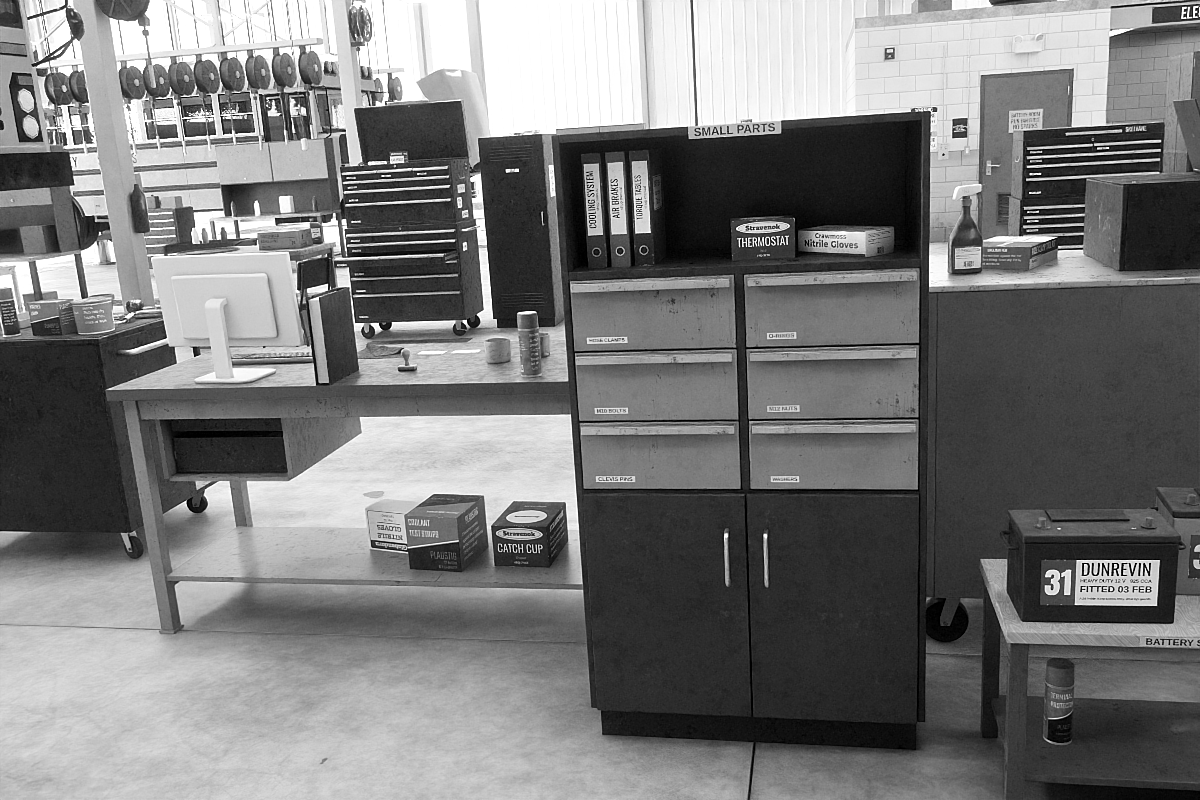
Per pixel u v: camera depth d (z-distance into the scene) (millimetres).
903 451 2692
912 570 2740
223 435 3977
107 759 3119
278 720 3276
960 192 3313
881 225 3014
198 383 3707
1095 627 2456
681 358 2713
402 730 3174
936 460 3282
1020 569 2494
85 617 4129
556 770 2922
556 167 2688
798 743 2971
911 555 2731
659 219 2883
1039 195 8566
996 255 3418
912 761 2860
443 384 3456
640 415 2801
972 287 3138
